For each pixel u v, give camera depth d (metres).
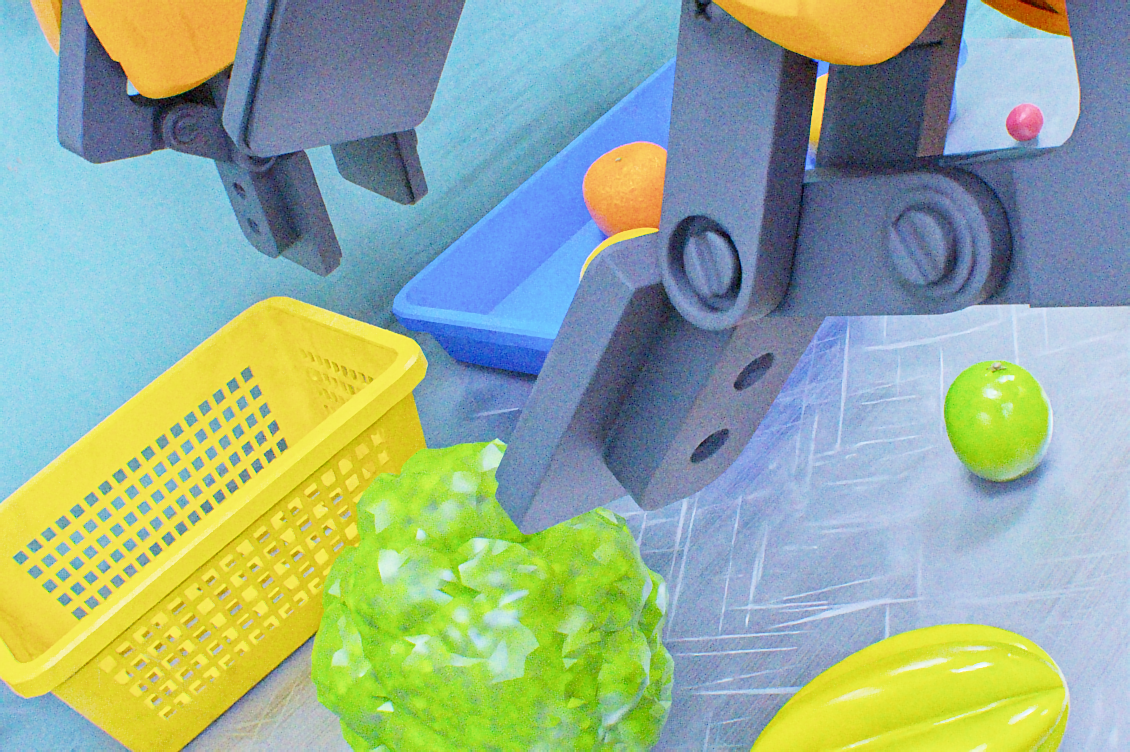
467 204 0.993
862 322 0.711
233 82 0.178
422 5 0.181
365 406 0.639
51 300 0.793
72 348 0.807
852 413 0.652
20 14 0.751
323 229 0.348
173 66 0.286
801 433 0.655
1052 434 0.580
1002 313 0.667
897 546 0.565
